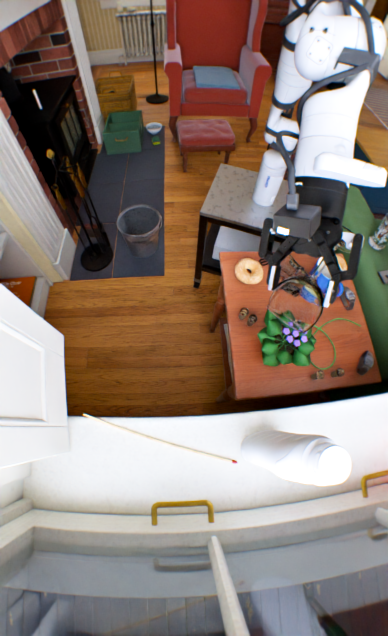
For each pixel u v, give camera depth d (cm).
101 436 40.3
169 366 125.8
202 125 162.9
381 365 68.6
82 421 41.3
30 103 113.1
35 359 34.8
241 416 42.1
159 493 36.8
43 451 30.2
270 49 265.5
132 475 37.9
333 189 26.2
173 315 136.5
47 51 125.1
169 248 154.0
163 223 161.7
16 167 87.5
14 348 29.7
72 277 145.4
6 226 96.9
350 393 88.7
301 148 27.0
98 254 148.0
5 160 80.1
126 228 144.1
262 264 75.7
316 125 24.6
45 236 115.3
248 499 36.4
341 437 40.0
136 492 36.8
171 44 151.7
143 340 131.0
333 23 19.6
